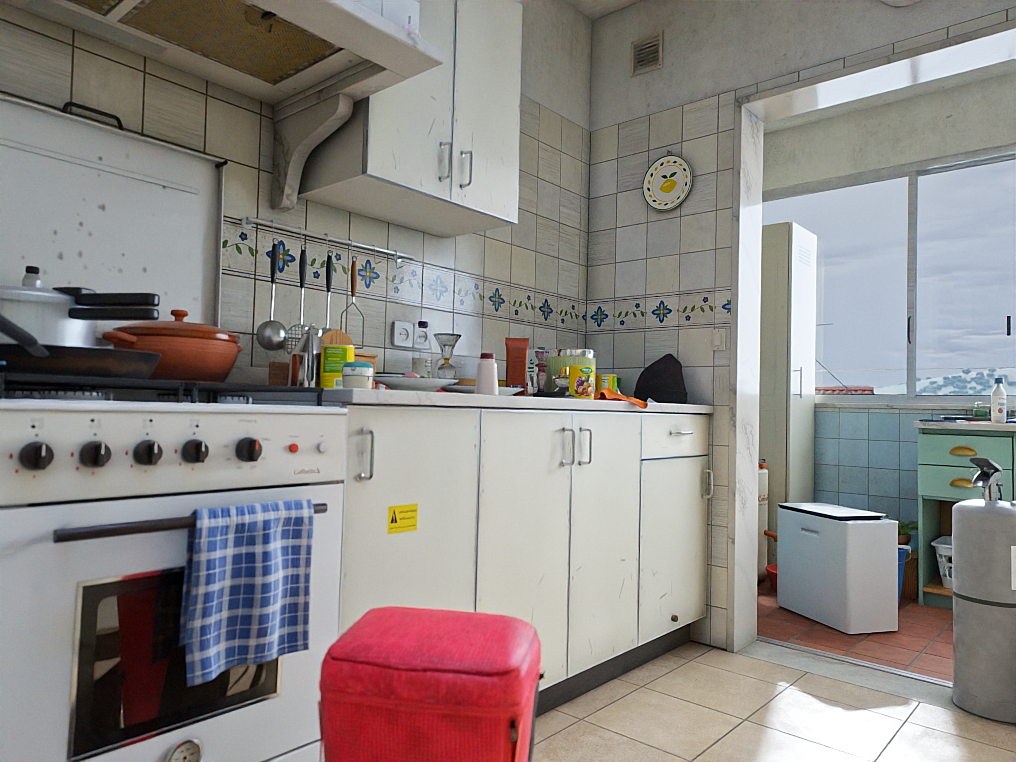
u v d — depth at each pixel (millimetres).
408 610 1108
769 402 3855
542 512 1924
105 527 1039
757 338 2773
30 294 1279
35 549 1022
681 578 2520
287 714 1322
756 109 2705
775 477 3815
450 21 2015
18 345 1079
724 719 2029
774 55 2611
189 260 1755
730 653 2586
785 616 3085
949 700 2226
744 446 2673
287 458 1323
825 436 4042
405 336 2310
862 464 3909
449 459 1660
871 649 2685
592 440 2107
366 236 2201
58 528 1043
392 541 1530
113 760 1099
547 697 2040
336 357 1603
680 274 2808
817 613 2991
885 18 2372
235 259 1878
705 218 2749
